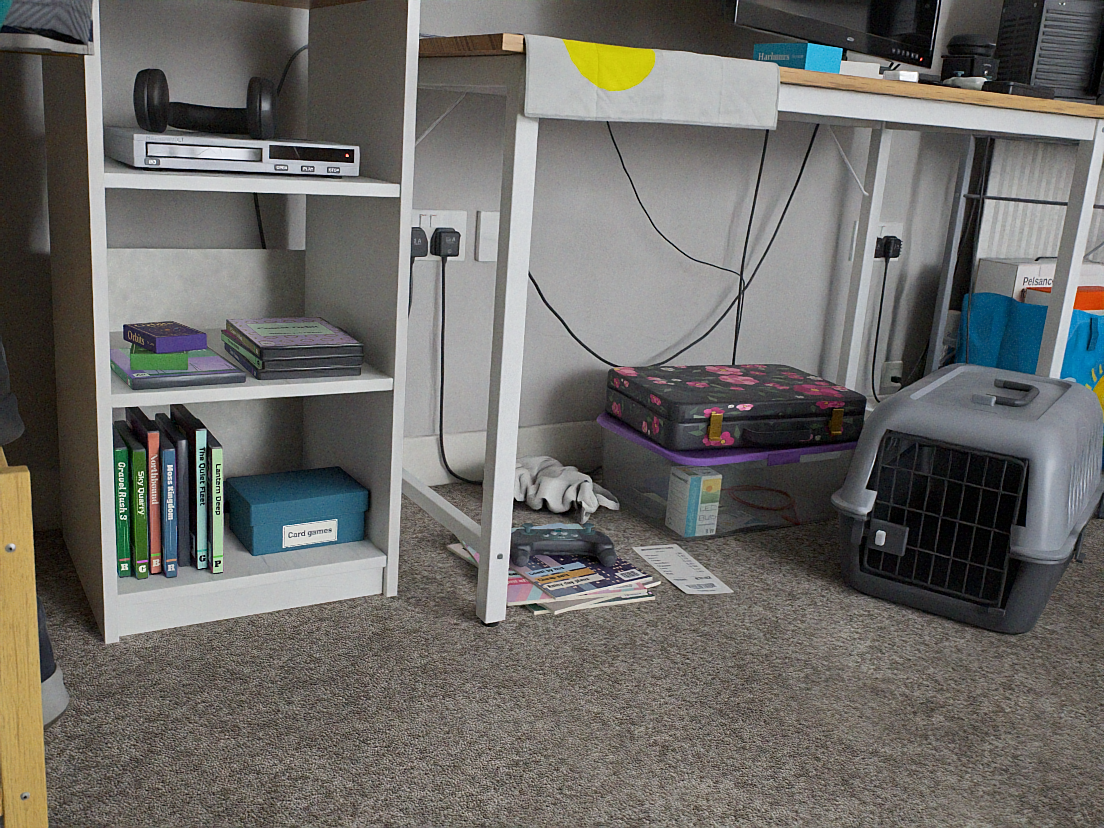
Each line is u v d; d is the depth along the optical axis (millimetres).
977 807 1118
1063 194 2525
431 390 1930
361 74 1447
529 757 1147
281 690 1242
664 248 2110
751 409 1789
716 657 1399
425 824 1026
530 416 2051
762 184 2193
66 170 1317
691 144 2079
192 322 1634
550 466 1925
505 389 1348
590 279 2041
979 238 2422
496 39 1219
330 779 1084
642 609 1523
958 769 1185
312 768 1100
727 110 1376
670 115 1330
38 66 1491
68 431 1476
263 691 1237
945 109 1621
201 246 1664
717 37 2047
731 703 1288
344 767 1105
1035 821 1102
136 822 998
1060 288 1886
